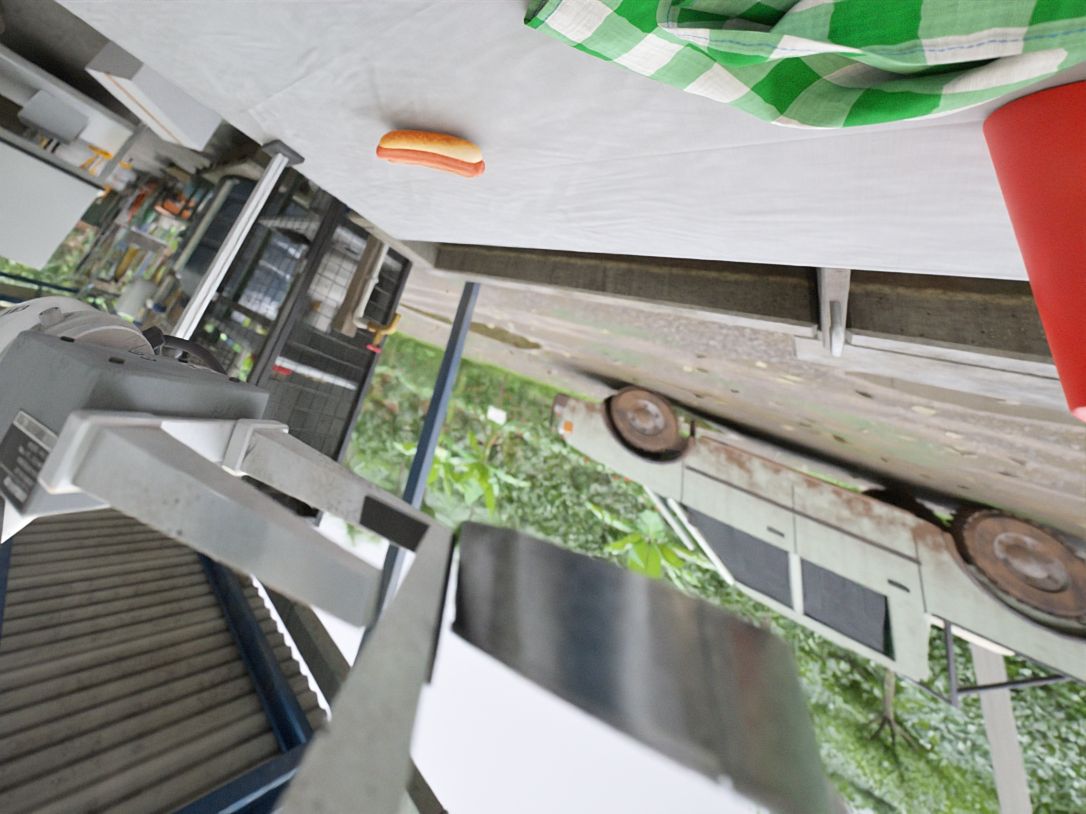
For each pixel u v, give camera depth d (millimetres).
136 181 5702
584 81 293
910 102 186
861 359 695
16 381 160
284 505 1287
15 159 2339
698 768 58
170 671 1522
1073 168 174
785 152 281
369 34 336
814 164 281
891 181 269
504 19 273
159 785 1196
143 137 3646
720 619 69
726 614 70
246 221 599
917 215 286
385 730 68
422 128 434
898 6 164
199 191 3609
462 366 13180
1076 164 173
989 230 274
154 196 5069
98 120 2811
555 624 74
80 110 2755
